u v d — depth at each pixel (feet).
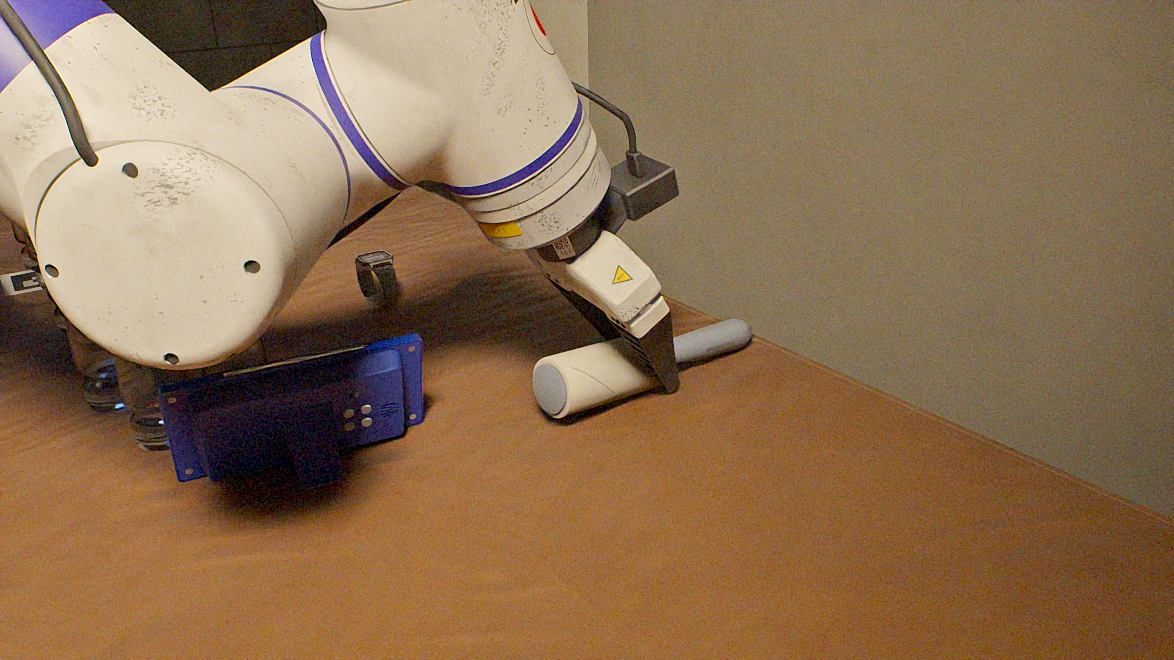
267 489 1.971
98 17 1.228
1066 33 1.934
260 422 1.929
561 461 2.050
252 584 1.686
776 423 2.185
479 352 2.580
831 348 2.694
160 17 10.592
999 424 2.309
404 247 3.437
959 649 1.501
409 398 2.154
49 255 1.190
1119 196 1.935
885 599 1.615
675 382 2.297
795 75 2.538
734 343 2.494
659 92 3.003
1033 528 1.792
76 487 1.993
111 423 2.250
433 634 1.557
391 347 2.032
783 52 2.550
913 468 1.995
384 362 2.013
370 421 2.060
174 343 1.244
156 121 1.211
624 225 3.343
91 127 1.170
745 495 1.914
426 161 1.703
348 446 2.082
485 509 1.887
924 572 1.679
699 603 1.615
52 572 1.729
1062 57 1.954
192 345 1.246
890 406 2.249
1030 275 2.140
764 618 1.577
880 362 2.562
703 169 2.931
